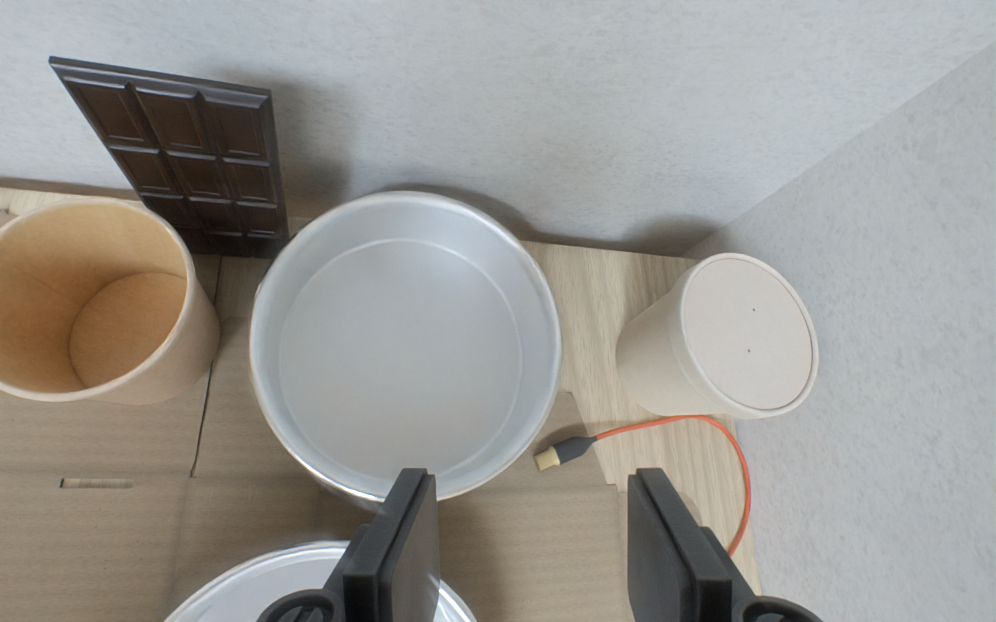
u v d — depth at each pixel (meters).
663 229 0.420
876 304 0.281
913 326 0.259
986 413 0.223
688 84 0.260
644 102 0.273
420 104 0.272
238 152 0.209
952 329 0.241
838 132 0.297
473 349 0.342
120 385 0.206
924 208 0.258
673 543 0.078
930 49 0.235
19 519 0.244
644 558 0.091
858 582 0.275
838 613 0.285
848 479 0.288
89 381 0.268
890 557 0.259
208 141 0.200
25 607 0.233
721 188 0.358
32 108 0.265
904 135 0.271
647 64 0.246
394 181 0.344
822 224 0.321
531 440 0.276
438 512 0.300
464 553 0.296
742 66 0.247
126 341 0.280
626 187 0.356
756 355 0.287
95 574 0.245
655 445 0.356
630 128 0.294
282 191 0.249
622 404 0.361
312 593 0.070
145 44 0.227
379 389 0.316
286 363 0.307
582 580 0.308
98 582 0.244
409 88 0.260
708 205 0.382
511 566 0.300
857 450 0.284
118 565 0.249
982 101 0.234
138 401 0.259
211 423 0.285
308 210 0.380
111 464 0.264
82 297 0.277
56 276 0.252
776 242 0.358
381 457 0.302
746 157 0.322
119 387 0.208
